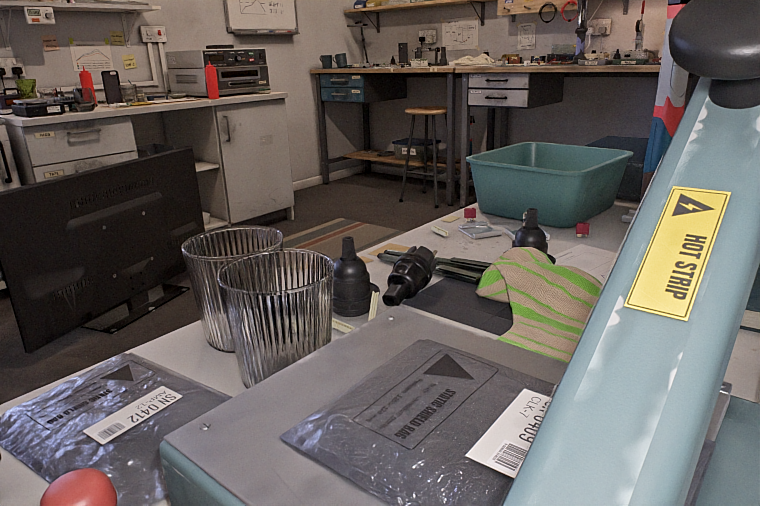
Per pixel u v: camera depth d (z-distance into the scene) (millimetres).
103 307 2098
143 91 3155
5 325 2178
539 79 3120
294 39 3909
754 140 184
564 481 137
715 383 147
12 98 2435
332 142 4400
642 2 2903
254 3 3587
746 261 162
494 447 236
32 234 1825
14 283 1784
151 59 3137
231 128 2943
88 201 2014
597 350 156
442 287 581
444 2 3619
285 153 3262
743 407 288
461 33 3837
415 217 3396
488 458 229
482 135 3961
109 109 2477
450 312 525
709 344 148
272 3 3693
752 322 471
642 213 185
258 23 3640
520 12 3314
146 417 364
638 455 134
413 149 4006
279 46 3821
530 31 3518
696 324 151
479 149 4010
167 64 3085
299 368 329
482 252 678
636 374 147
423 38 4017
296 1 3856
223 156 2939
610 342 156
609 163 752
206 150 3003
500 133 3776
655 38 3070
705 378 144
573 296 496
